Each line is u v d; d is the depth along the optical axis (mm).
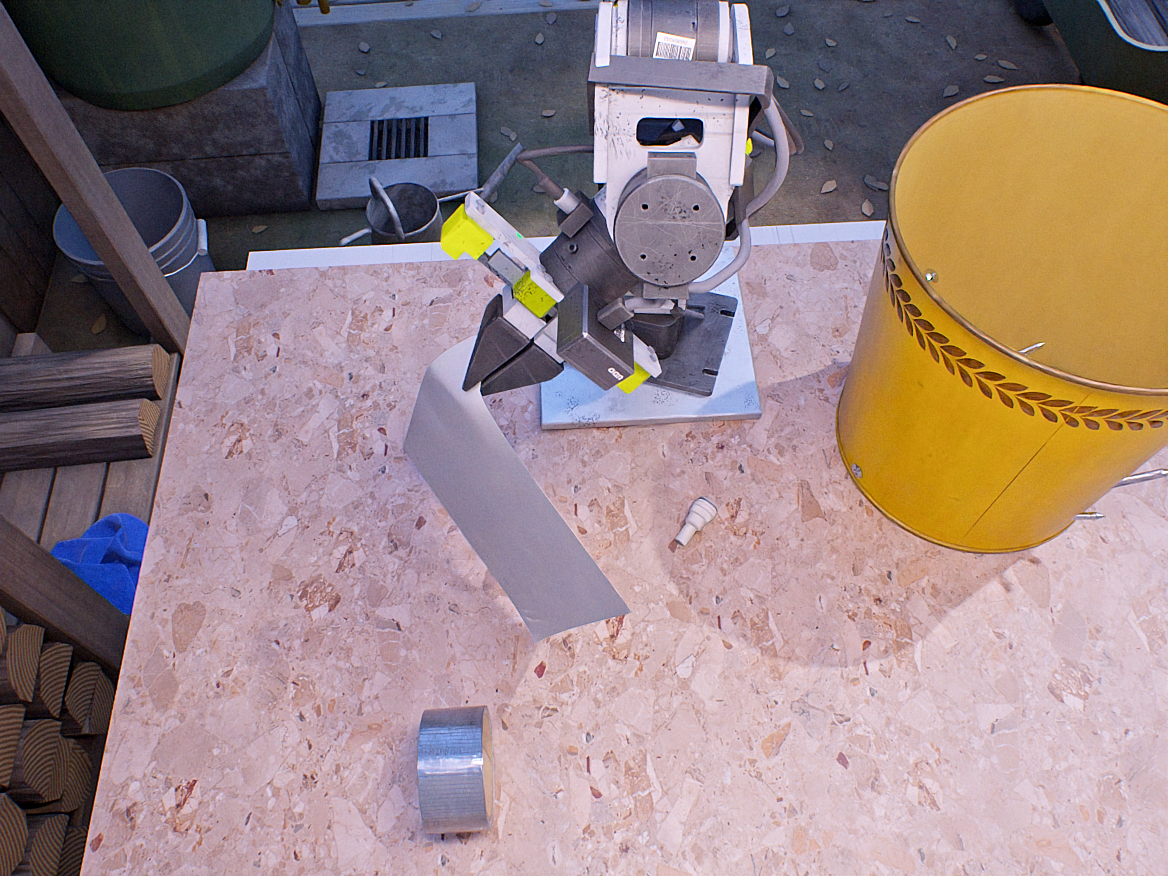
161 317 1795
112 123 2087
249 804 786
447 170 2368
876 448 855
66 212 2013
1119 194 820
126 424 1711
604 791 787
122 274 1683
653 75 479
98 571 1612
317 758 804
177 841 772
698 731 811
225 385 1003
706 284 508
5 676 1245
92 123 2083
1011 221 882
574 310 525
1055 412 663
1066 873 748
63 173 1478
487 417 607
